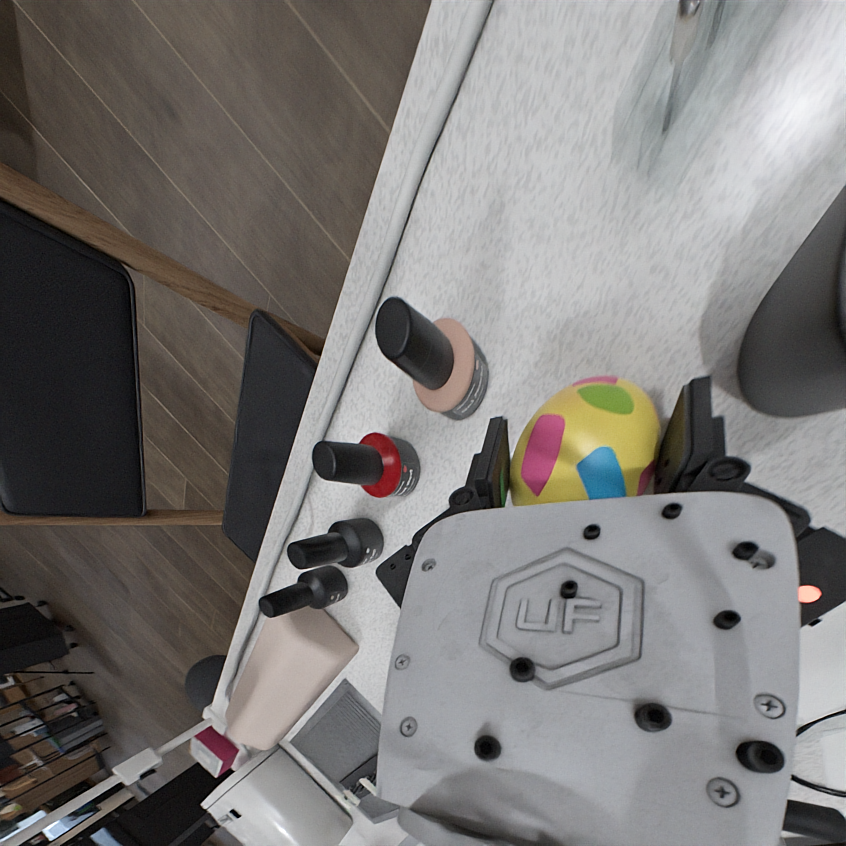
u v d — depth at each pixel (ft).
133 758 1.510
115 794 20.206
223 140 2.362
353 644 0.993
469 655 0.266
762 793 0.183
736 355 0.428
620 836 0.193
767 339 0.339
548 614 0.259
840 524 0.464
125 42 2.319
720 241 0.390
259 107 2.194
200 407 3.616
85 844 18.418
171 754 11.617
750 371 0.392
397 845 1.668
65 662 11.440
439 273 0.510
